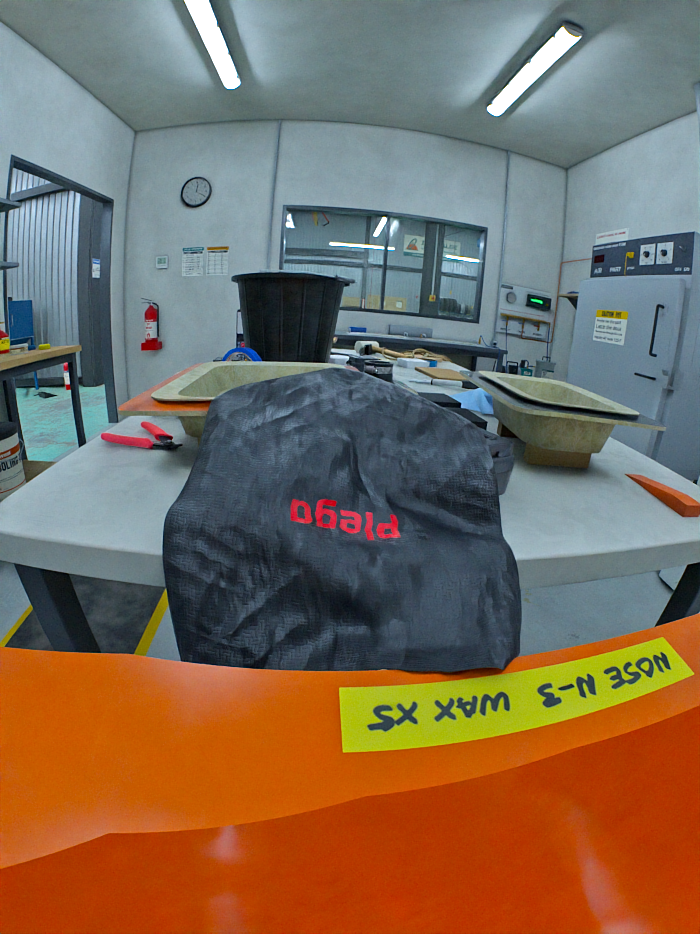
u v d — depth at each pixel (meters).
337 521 0.291
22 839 0.069
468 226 3.227
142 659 0.182
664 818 0.148
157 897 0.092
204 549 0.248
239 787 0.124
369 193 3.067
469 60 1.659
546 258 3.374
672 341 1.460
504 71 1.701
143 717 0.148
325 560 0.258
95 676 0.163
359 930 0.130
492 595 0.249
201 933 0.097
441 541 0.284
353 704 0.175
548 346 3.716
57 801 0.092
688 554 0.307
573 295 2.855
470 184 3.074
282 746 0.148
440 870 0.140
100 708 0.145
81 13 0.905
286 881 0.117
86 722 0.135
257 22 1.356
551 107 1.997
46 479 0.332
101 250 2.740
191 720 0.153
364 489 0.314
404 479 0.330
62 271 4.388
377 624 0.250
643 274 1.667
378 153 2.922
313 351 0.974
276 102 2.392
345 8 1.265
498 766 0.139
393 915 0.136
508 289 3.455
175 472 0.382
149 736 0.139
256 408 0.345
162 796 0.112
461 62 1.698
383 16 1.324
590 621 1.311
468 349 2.998
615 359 1.901
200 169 2.828
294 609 0.251
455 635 0.234
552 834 0.149
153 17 1.135
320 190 3.024
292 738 0.153
